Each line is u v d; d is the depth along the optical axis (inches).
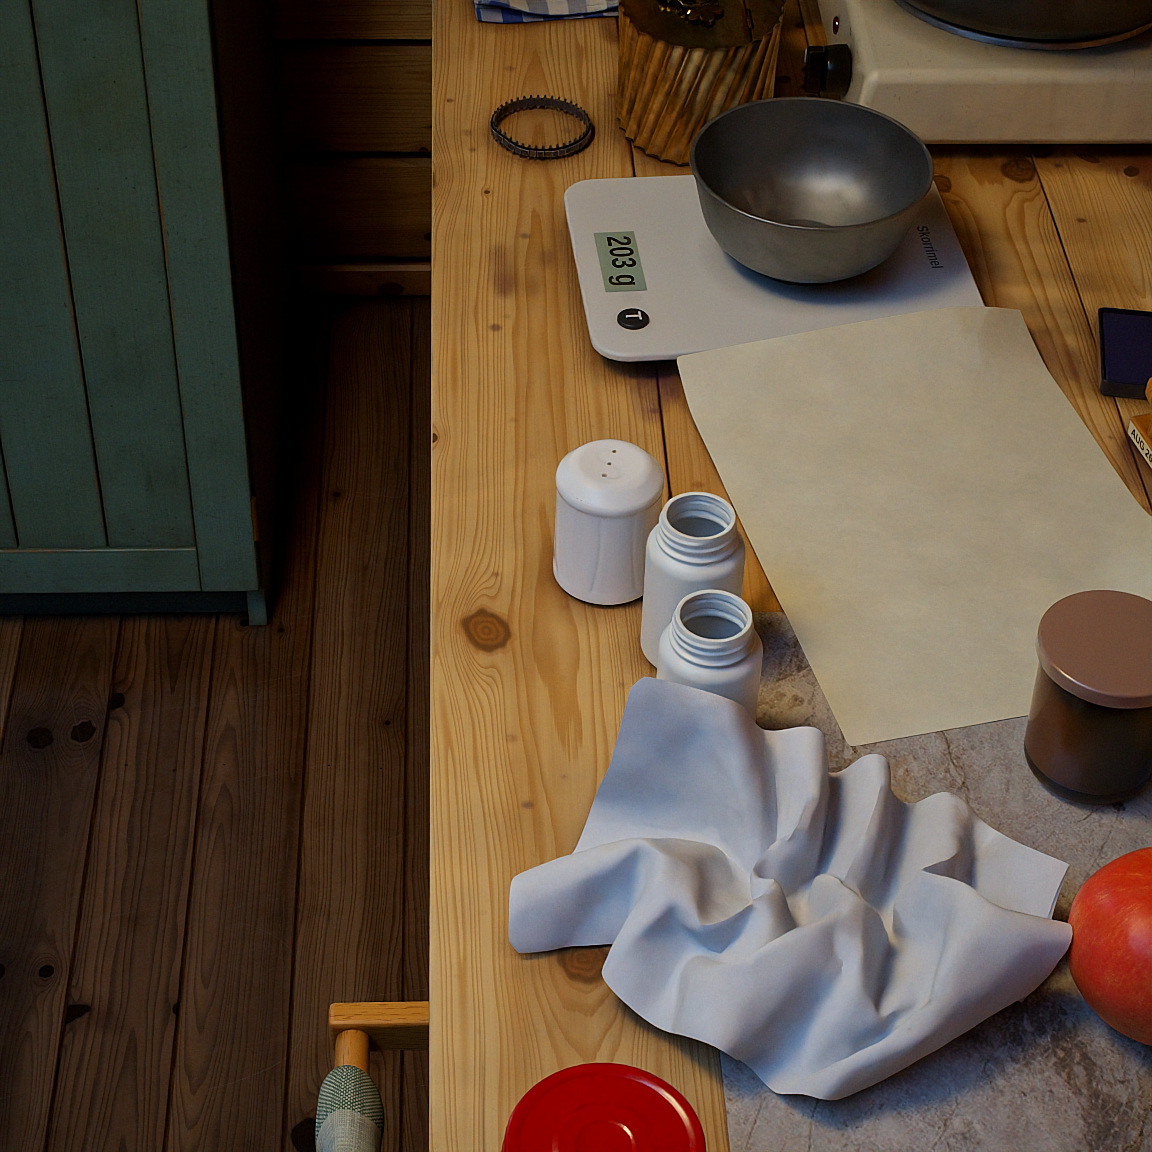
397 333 106.48
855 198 55.80
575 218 56.02
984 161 59.76
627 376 52.86
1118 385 52.47
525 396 52.24
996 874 41.05
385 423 101.71
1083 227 57.67
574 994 40.18
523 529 48.96
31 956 80.10
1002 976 38.74
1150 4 57.72
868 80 58.01
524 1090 38.72
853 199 55.81
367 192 105.09
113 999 78.88
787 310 53.51
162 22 73.77
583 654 46.28
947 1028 38.30
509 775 43.86
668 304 53.57
